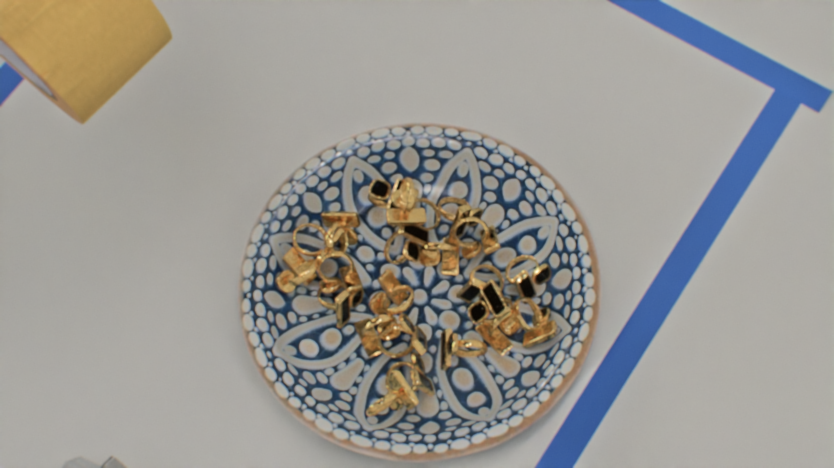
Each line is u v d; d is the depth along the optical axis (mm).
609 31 841
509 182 782
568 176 805
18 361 771
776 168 804
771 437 744
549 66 833
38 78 569
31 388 765
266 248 763
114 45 519
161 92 833
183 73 837
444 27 845
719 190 799
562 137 815
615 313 773
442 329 766
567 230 762
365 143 784
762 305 772
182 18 852
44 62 502
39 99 833
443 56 837
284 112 826
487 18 847
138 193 808
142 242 796
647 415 750
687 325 769
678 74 829
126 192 808
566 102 823
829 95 820
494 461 743
